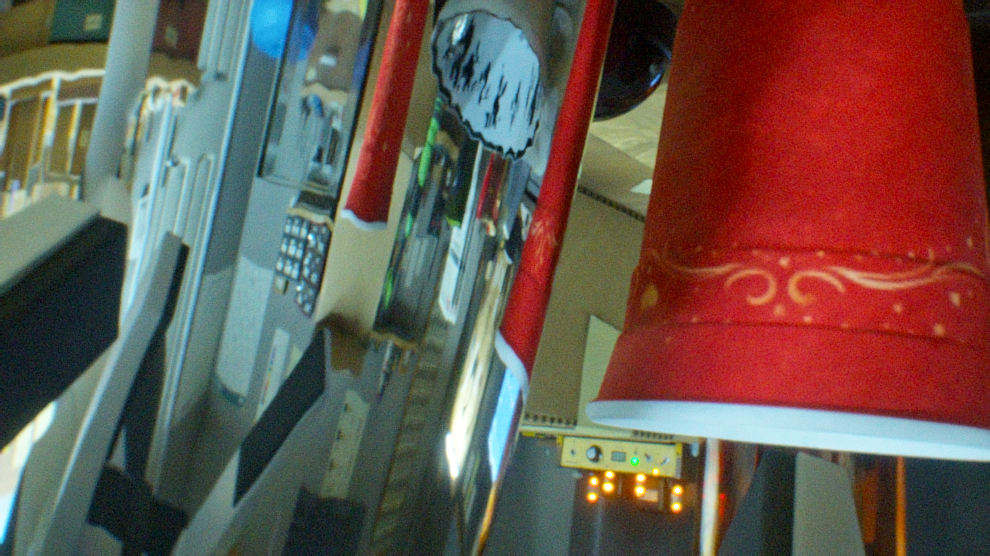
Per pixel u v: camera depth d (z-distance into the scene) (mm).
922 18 187
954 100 187
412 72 103
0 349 60
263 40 96
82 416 89
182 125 93
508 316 115
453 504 109
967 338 169
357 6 100
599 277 482
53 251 66
